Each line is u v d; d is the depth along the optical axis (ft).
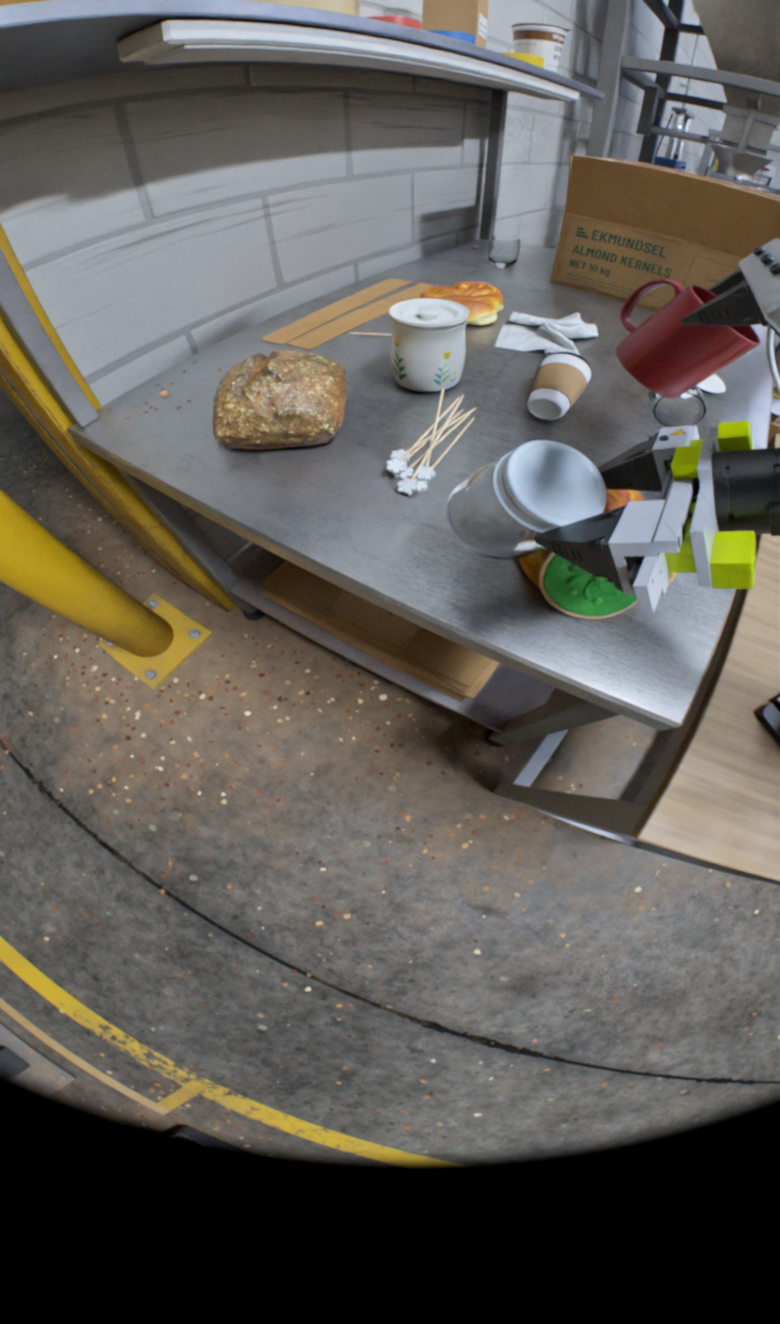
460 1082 1.161
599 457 1.634
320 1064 1.279
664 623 1.198
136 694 3.380
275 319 2.379
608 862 2.527
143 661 3.547
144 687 3.428
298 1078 1.145
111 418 1.800
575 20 2.117
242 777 2.989
